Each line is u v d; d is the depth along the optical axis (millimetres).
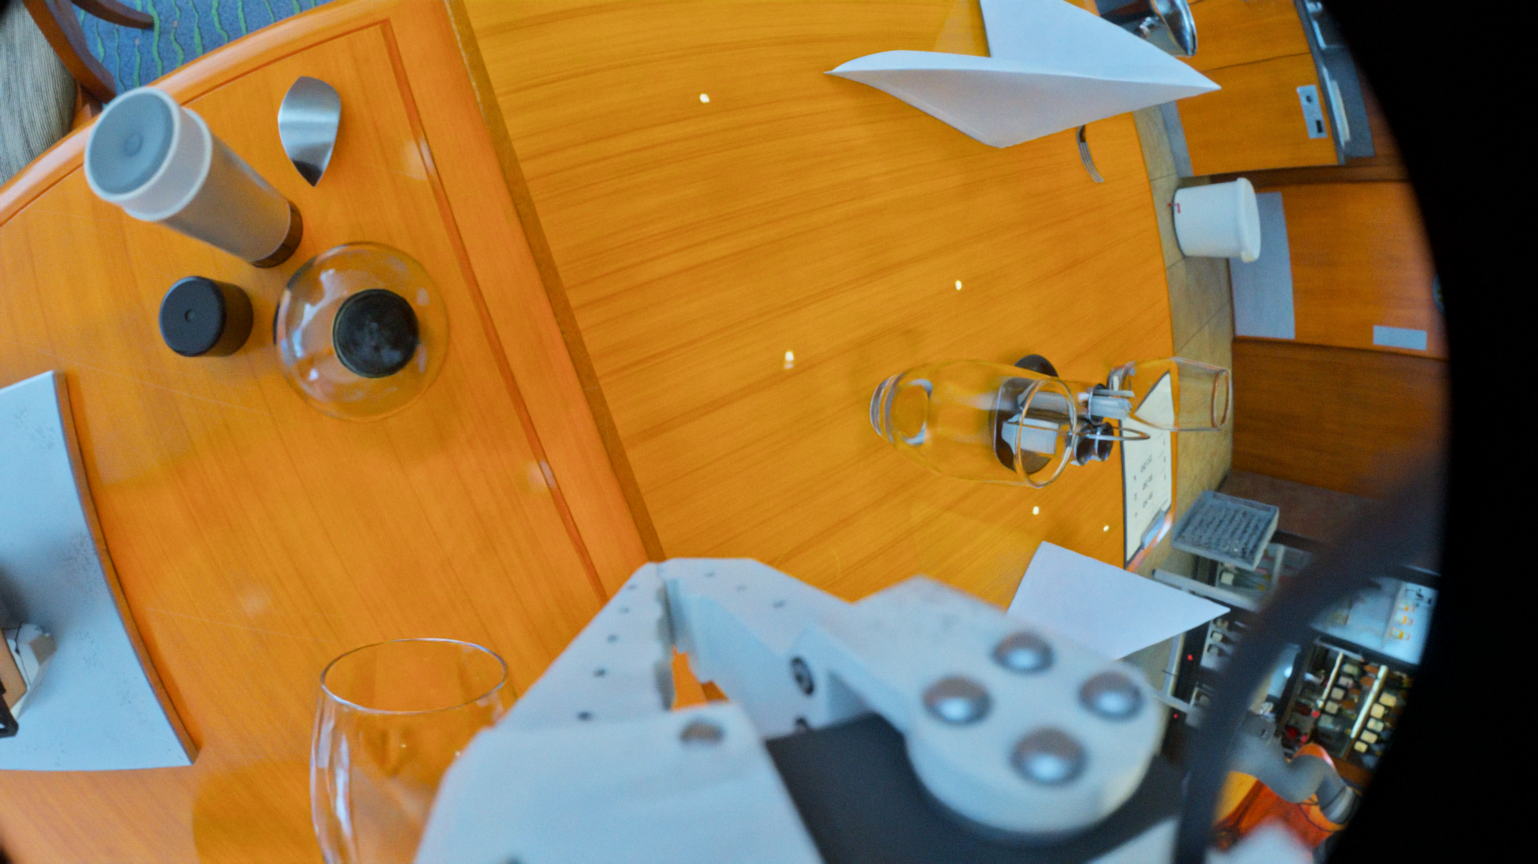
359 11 154
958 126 383
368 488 180
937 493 428
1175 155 1827
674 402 338
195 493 157
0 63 259
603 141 300
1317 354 1763
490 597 200
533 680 211
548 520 204
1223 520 2128
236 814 171
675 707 240
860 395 385
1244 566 1794
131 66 648
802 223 351
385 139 164
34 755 123
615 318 318
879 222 372
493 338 194
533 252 297
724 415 351
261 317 159
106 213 130
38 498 125
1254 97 1287
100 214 129
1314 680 1748
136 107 66
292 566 173
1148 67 251
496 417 192
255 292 157
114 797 147
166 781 158
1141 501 576
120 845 147
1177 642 2050
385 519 183
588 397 320
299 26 148
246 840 173
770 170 337
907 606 58
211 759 166
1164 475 597
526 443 197
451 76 173
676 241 324
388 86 161
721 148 324
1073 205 454
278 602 172
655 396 333
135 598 151
